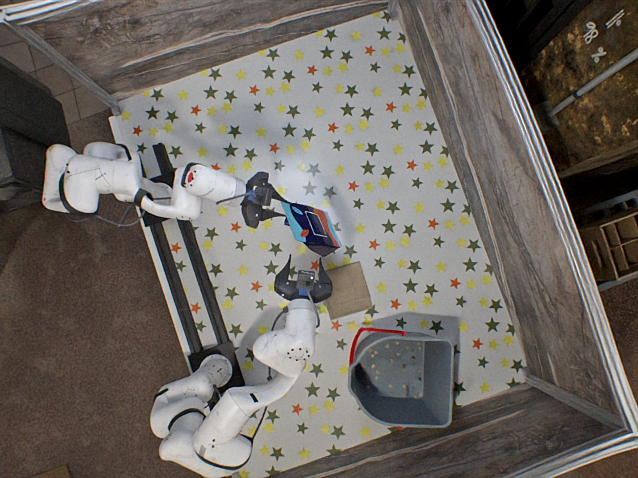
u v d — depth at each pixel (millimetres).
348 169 1695
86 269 2378
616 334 2270
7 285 2372
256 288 1666
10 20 1088
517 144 1186
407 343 1649
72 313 2363
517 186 1266
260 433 1632
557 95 1317
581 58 1152
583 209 1736
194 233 1678
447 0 1273
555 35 1231
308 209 1283
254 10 1456
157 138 1703
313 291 1065
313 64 1721
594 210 1735
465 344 1652
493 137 1307
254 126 1706
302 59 1722
